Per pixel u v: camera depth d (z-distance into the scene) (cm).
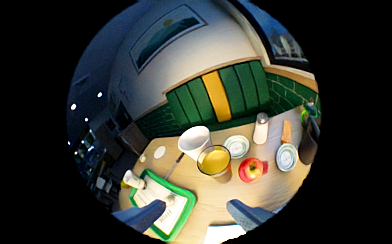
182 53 64.1
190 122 95.6
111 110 231.3
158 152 40.9
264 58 31.7
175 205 11.8
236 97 64.7
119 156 232.4
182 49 61.1
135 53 67.0
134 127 175.9
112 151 200.3
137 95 117.0
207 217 6.1
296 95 11.5
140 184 18.0
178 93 83.5
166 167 29.5
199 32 44.3
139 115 150.8
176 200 13.8
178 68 76.0
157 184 21.4
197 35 47.3
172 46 59.9
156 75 86.6
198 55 62.5
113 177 103.3
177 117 98.8
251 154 18.2
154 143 53.2
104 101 179.3
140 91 109.6
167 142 47.1
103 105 191.0
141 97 116.9
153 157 39.2
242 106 65.9
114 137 264.0
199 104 81.1
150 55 69.2
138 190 17.9
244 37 33.1
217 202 10.3
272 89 41.7
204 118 86.4
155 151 42.5
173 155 35.0
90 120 112.8
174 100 89.2
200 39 50.1
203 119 87.4
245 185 11.2
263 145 17.5
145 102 121.0
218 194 12.7
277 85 31.3
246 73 50.9
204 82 69.6
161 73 83.7
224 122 82.7
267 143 16.8
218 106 75.1
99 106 155.1
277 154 10.0
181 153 33.1
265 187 6.3
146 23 30.2
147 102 119.5
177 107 92.1
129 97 127.0
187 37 50.6
